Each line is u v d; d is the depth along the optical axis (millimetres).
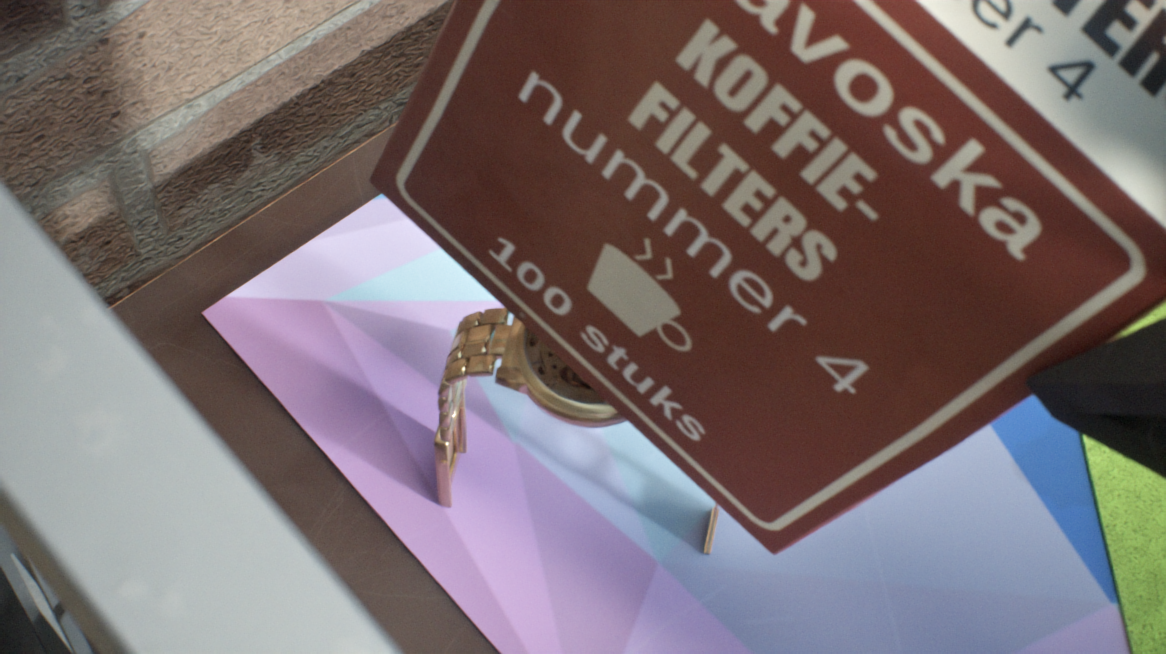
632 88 380
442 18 708
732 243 393
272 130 682
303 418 592
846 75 340
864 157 351
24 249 301
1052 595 569
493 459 587
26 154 600
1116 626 565
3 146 590
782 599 566
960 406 382
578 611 562
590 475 585
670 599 565
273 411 596
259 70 653
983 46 320
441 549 571
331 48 673
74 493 279
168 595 271
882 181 353
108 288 680
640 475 586
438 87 423
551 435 592
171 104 633
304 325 610
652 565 570
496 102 413
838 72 341
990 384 372
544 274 448
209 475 281
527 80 400
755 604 565
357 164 645
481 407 596
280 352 604
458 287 619
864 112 343
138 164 643
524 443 590
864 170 354
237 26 629
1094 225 327
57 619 512
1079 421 355
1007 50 321
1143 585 569
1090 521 582
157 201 664
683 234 402
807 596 567
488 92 412
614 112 389
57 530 276
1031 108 319
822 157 358
